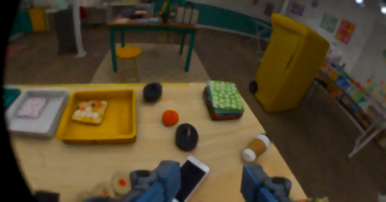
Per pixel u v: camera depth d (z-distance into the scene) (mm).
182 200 263
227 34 5169
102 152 286
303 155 1402
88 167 230
